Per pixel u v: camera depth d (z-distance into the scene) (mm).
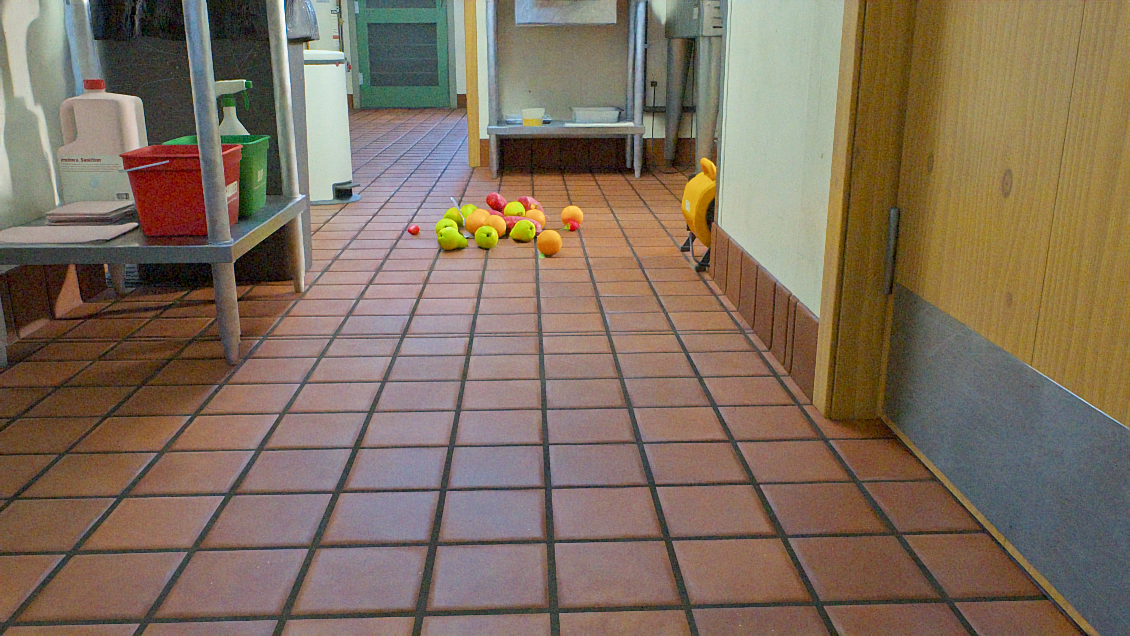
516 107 4859
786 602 1068
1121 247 919
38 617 1039
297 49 2470
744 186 2210
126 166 1797
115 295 2384
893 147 1461
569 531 1222
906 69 1428
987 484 1192
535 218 3141
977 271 1214
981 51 1196
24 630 1015
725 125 2405
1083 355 984
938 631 1013
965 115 1242
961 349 1259
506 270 2650
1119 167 921
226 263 1794
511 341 2011
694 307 2273
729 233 2381
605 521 1248
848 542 1195
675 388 1735
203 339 2028
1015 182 1117
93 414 1612
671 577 1117
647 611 1049
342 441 1501
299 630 1015
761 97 2040
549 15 4264
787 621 1031
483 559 1156
